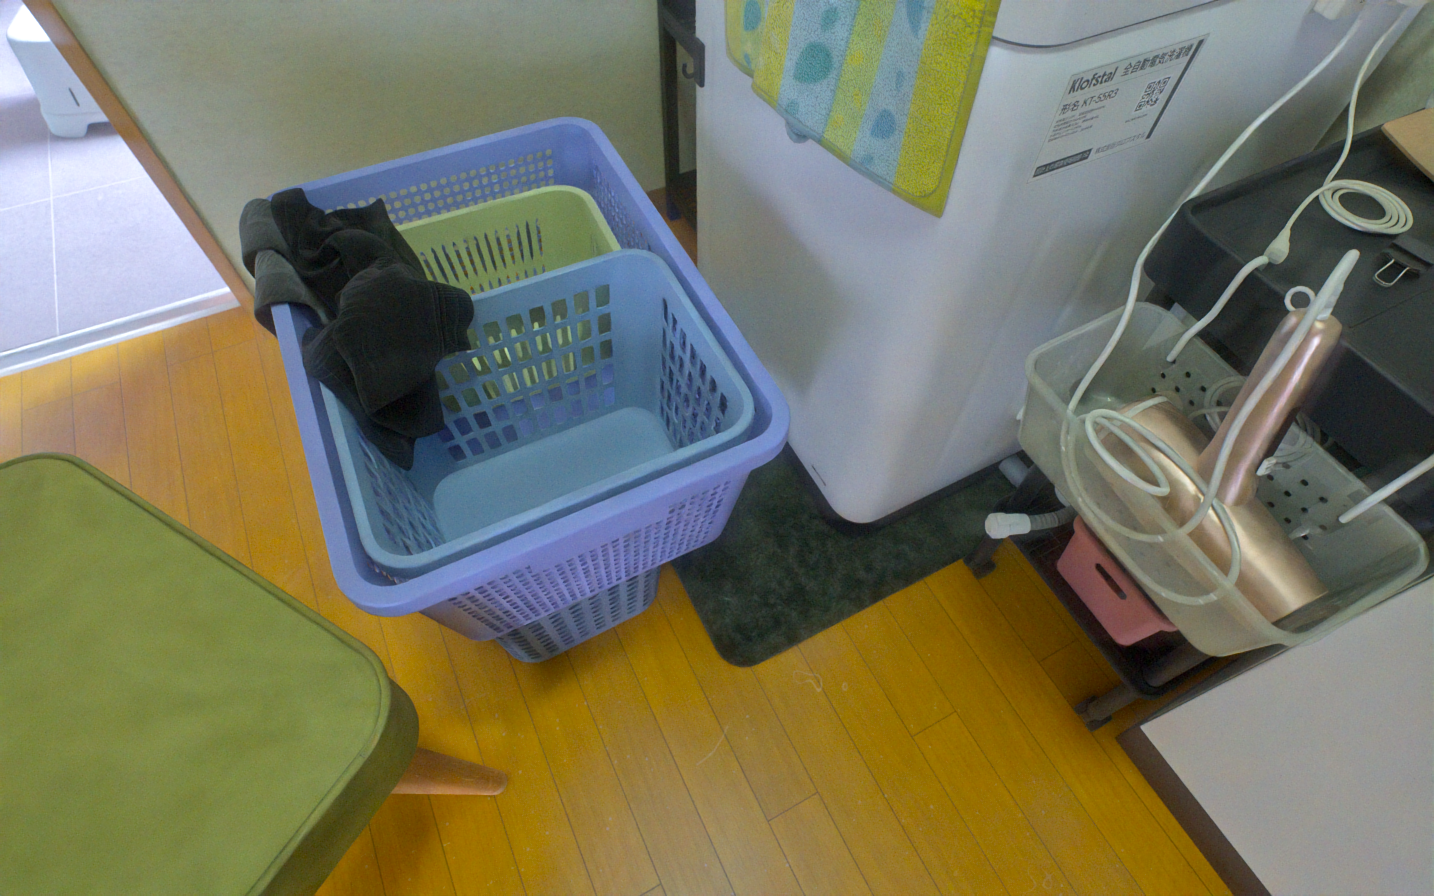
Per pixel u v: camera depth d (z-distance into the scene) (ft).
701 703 3.478
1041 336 2.959
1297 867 2.604
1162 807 3.283
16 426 4.217
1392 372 1.751
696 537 2.756
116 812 1.706
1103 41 1.806
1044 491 3.441
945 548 3.891
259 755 1.811
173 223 5.187
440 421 2.615
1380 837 2.263
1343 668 2.161
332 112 3.850
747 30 2.653
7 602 1.971
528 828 3.169
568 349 2.842
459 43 3.888
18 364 4.442
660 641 3.636
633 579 3.266
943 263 2.304
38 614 1.956
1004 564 3.914
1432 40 2.639
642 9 4.208
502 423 2.945
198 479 4.059
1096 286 2.849
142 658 1.907
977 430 3.415
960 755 3.381
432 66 3.911
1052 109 1.910
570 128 3.093
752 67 2.728
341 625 3.633
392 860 3.089
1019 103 1.859
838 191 2.589
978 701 3.517
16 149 5.573
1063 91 1.876
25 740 1.773
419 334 2.339
